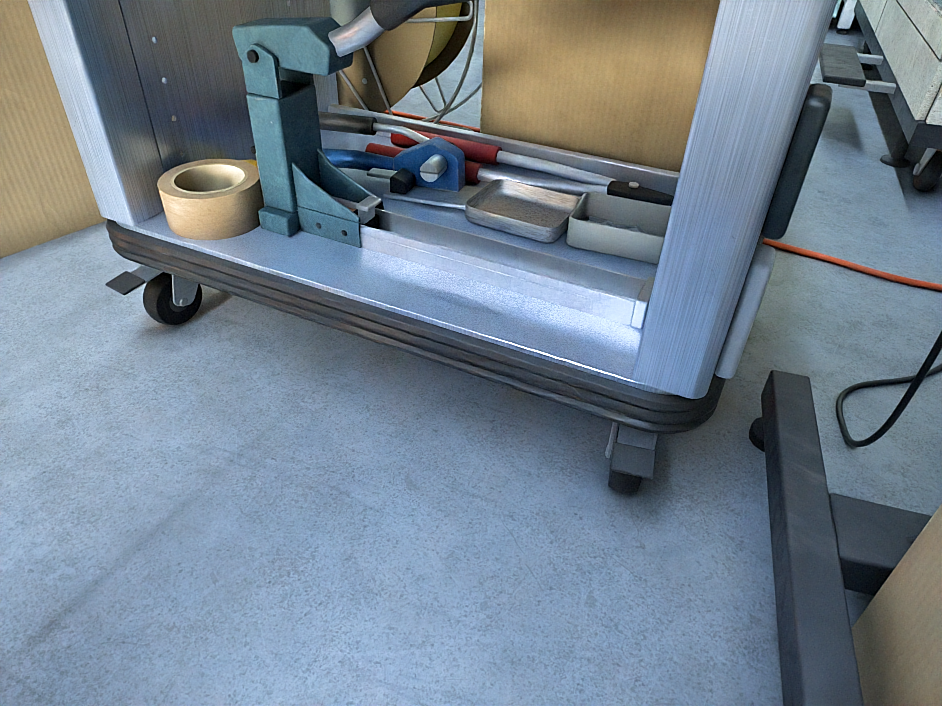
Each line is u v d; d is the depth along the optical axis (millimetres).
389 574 590
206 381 788
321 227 745
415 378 802
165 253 743
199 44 772
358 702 503
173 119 809
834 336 893
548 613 565
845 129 1543
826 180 1306
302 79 707
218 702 501
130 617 552
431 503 654
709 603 576
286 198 735
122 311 896
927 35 1194
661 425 574
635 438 610
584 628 555
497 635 548
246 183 744
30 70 929
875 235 1128
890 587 481
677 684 520
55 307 899
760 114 412
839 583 510
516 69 944
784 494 579
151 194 771
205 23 771
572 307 651
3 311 889
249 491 660
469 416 753
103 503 644
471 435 729
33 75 935
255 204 754
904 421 765
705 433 741
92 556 597
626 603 574
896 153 1370
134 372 798
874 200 1239
